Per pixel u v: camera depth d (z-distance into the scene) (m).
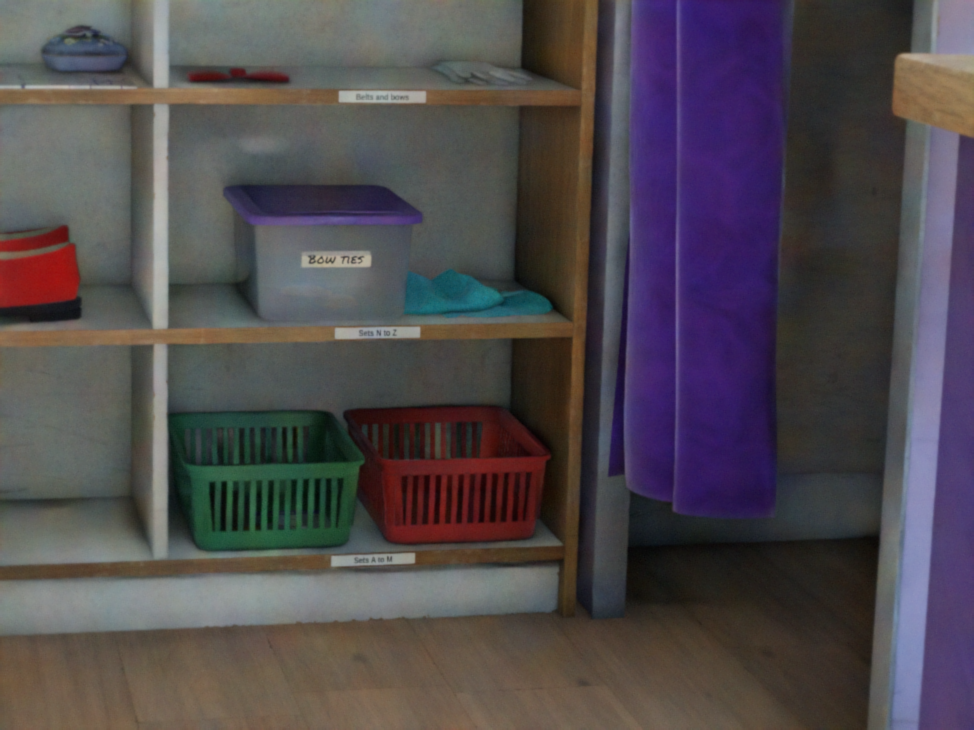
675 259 2.979
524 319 3.174
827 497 3.640
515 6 3.385
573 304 3.157
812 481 3.629
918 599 2.326
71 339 3.017
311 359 3.424
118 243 3.329
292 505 3.374
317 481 3.425
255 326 3.076
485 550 3.198
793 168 3.536
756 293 2.907
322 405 3.442
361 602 3.201
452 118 3.398
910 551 2.313
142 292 3.179
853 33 3.514
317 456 3.425
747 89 2.858
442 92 3.058
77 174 3.297
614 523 3.220
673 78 2.946
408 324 3.118
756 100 2.860
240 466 3.108
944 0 2.206
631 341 3.051
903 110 1.228
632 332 3.047
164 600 3.140
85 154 3.294
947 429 1.232
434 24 3.365
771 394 2.935
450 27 3.371
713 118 2.870
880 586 2.351
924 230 2.245
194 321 3.097
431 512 3.192
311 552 3.159
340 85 3.080
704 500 2.971
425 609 3.223
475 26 3.378
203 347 3.386
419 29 3.362
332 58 3.343
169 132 3.313
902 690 2.342
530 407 3.390
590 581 3.253
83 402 3.364
